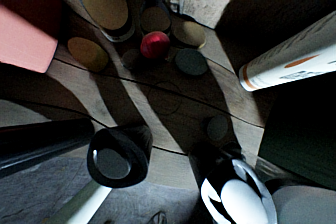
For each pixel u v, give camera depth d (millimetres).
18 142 109
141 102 202
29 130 117
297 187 94
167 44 149
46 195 1013
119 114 199
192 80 207
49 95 191
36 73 191
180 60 194
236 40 215
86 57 158
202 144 178
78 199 251
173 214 1077
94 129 185
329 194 92
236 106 213
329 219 86
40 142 116
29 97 190
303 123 243
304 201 89
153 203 1065
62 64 193
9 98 195
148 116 202
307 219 86
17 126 121
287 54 135
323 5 187
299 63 132
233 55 215
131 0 202
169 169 203
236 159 85
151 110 203
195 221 1091
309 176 219
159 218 1068
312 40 126
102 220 1036
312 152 217
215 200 88
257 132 216
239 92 214
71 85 193
